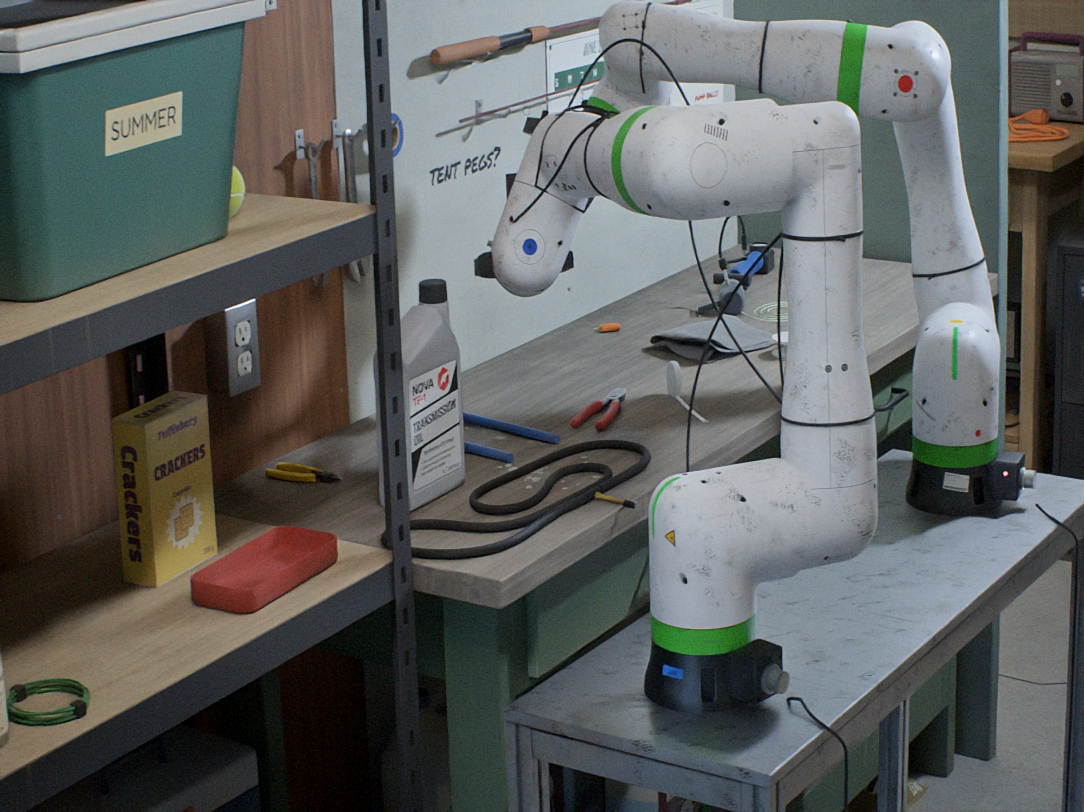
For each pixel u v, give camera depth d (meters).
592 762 2.769
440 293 3.118
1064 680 4.841
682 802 3.574
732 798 2.658
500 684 2.963
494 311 3.823
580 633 3.091
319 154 3.372
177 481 2.819
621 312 4.070
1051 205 5.636
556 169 3.029
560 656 3.052
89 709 2.455
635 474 3.210
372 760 3.649
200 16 2.514
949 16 4.195
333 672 3.535
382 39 2.725
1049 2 5.851
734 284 4.021
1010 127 5.606
